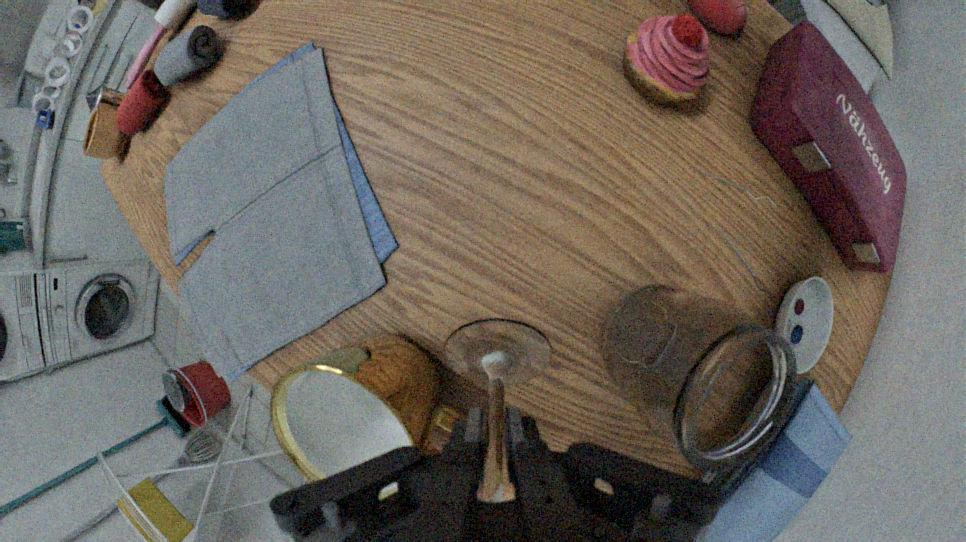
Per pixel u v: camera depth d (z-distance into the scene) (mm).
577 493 94
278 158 208
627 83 192
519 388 219
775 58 156
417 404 151
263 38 202
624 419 217
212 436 1188
